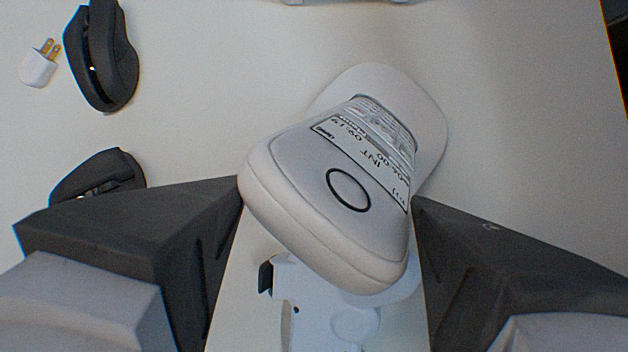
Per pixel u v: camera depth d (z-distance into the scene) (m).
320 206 0.070
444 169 0.224
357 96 0.213
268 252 0.229
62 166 0.238
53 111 0.240
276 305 0.228
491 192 0.222
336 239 0.068
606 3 0.684
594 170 0.217
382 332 0.225
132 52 0.224
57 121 0.239
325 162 0.081
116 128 0.236
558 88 0.220
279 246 0.229
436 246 0.073
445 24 0.225
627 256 0.215
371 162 0.102
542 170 0.220
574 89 0.219
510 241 0.057
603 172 0.217
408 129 0.203
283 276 0.195
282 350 0.228
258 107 0.230
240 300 0.229
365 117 0.147
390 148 0.133
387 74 0.207
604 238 0.216
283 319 0.228
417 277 0.161
